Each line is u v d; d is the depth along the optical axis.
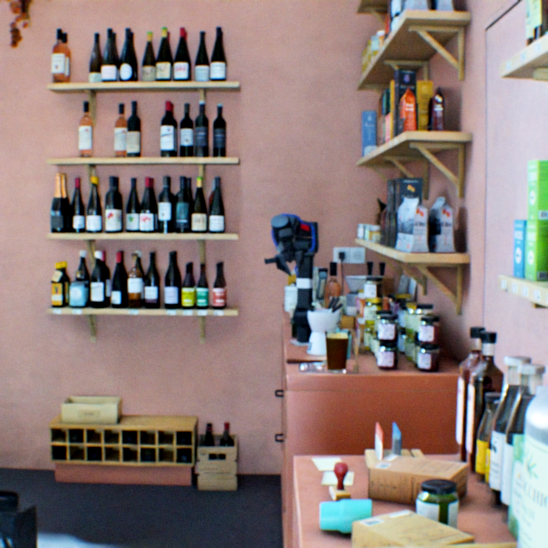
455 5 3.279
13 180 5.093
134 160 4.867
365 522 1.334
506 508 1.503
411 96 3.233
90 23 5.027
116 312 4.927
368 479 1.633
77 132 5.073
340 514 1.438
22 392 5.183
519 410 1.474
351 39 5.035
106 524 4.300
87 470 4.972
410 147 3.155
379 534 1.283
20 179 5.092
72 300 4.939
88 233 4.968
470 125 3.064
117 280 4.941
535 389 2.273
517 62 1.602
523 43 2.372
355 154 5.083
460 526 1.479
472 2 2.987
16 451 5.209
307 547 1.391
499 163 2.667
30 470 5.177
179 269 5.130
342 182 5.094
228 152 5.082
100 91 4.987
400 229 3.342
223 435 5.164
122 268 4.967
